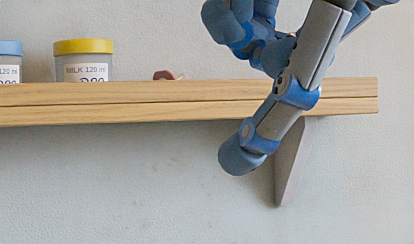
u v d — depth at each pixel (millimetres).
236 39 488
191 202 1078
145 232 1058
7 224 1002
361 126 1160
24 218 1009
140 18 1061
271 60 475
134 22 1058
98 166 1040
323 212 1138
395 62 1180
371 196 1163
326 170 1141
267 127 468
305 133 1043
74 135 1031
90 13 1040
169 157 1070
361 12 502
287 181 1082
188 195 1077
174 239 1070
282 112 462
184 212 1075
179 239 1072
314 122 1041
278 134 472
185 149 1077
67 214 1026
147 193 1059
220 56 1095
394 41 1180
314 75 454
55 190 1022
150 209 1060
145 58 1062
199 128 1083
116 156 1048
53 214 1020
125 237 1049
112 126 1047
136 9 1060
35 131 1016
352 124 1155
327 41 450
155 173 1063
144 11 1063
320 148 1138
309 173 1132
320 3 449
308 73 453
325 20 448
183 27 1079
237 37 488
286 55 468
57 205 1022
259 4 514
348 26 504
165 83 949
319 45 450
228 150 485
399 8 1184
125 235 1049
